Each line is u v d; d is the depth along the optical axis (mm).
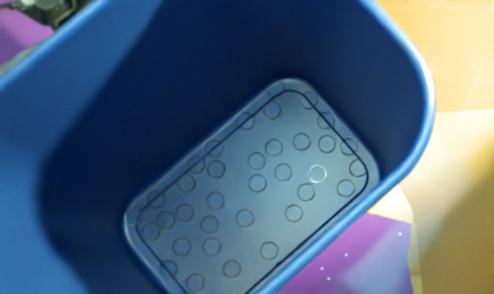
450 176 934
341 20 647
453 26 961
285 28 798
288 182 928
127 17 606
